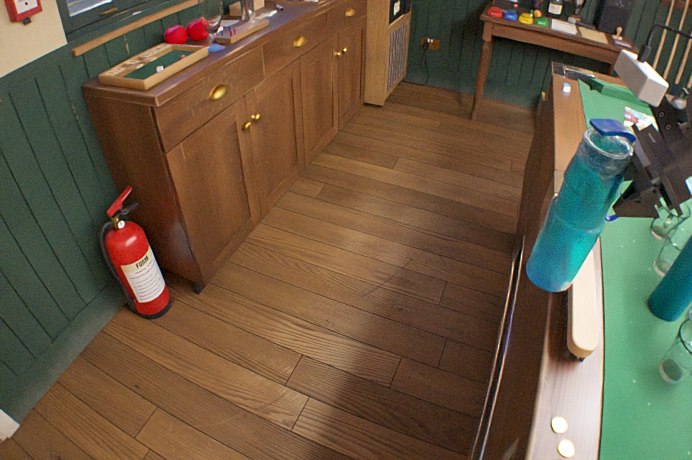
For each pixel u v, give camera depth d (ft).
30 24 3.168
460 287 5.662
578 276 2.062
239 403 4.445
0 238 3.513
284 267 5.995
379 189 7.335
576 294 1.972
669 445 1.559
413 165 7.890
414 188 7.350
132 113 3.840
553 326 2.009
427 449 4.016
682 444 1.547
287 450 4.045
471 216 6.775
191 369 4.756
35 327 4.131
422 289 5.656
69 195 4.224
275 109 5.809
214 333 5.151
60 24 3.466
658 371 1.875
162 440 4.072
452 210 6.894
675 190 1.206
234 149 5.166
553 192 2.896
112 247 4.460
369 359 4.869
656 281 2.356
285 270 5.952
